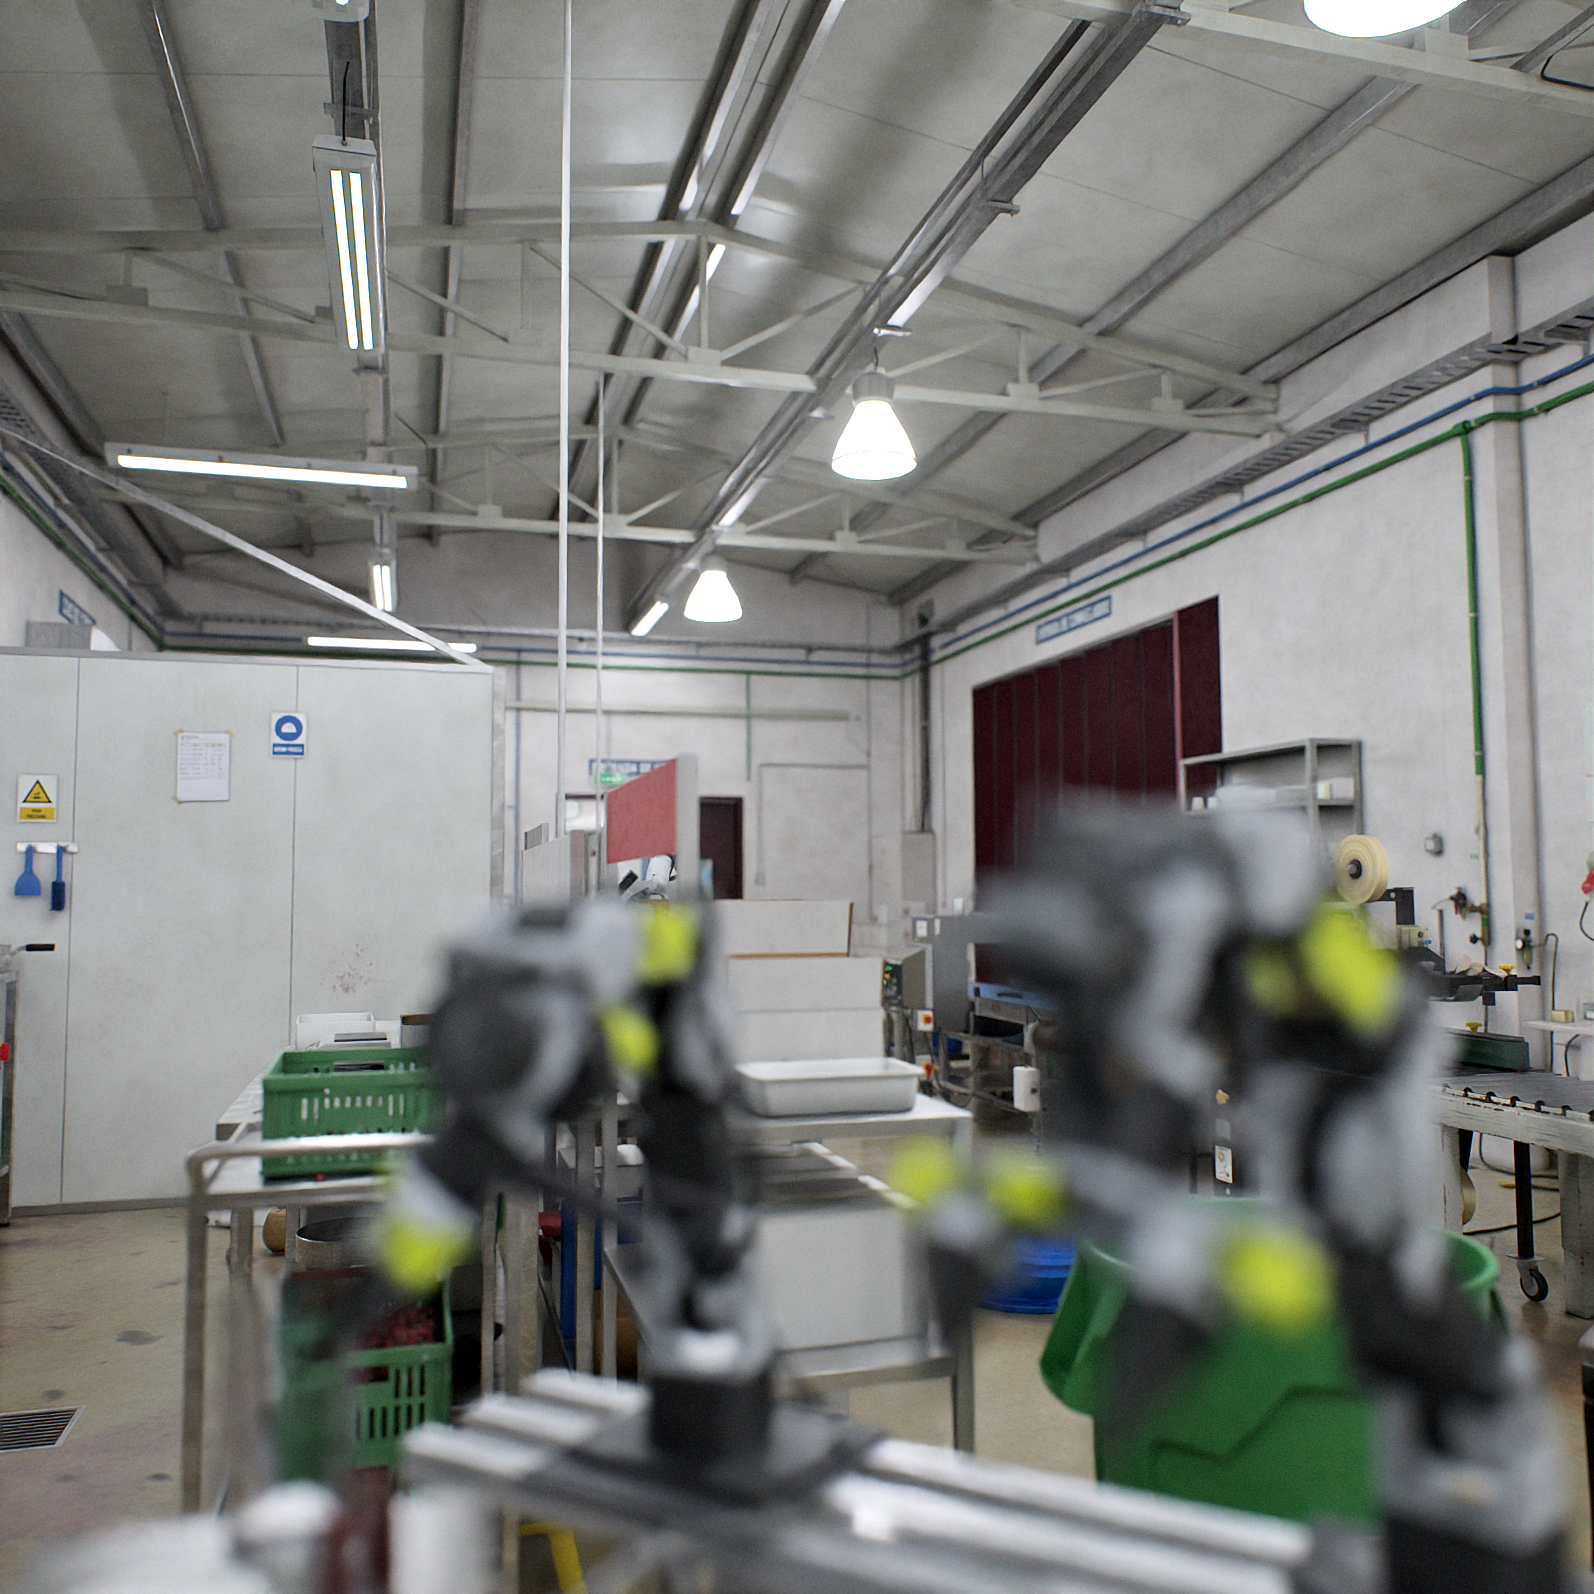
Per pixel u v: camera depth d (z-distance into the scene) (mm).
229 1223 5452
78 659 5870
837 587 14680
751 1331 997
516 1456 1021
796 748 14424
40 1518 2914
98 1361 3896
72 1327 4204
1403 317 7339
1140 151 6465
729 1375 988
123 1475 3128
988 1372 3775
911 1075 2308
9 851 5744
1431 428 7123
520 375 9632
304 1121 2762
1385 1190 648
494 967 702
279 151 6337
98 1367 3846
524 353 7103
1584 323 6219
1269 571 8455
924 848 13733
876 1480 1016
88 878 5820
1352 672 7693
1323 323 7797
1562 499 6487
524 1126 736
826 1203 2424
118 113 5855
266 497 11532
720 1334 998
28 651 5813
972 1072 7409
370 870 6141
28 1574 720
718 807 14304
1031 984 478
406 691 6239
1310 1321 1847
